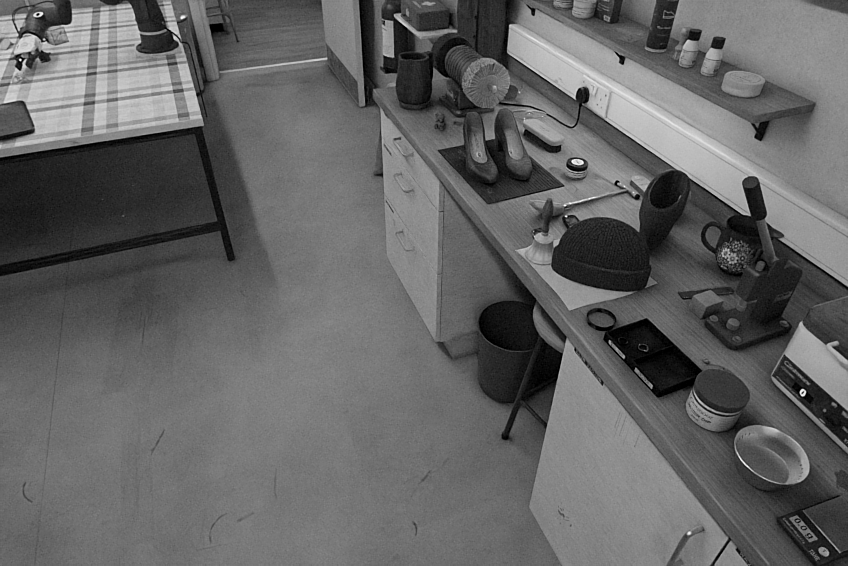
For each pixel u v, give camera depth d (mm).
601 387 1241
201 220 3169
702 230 1416
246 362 2385
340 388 2282
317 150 3787
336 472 2002
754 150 1435
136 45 3079
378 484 1967
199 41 4479
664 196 1496
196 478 1983
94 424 2150
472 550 1798
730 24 1416
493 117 2068
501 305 2223
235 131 3994
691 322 1273
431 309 2276
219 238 3042
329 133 3974
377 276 2808
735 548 966
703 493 977
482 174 1700
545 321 1664
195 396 2251
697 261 1438
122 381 2307
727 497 958
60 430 2130
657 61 1453
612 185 1714
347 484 1967
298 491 1947
